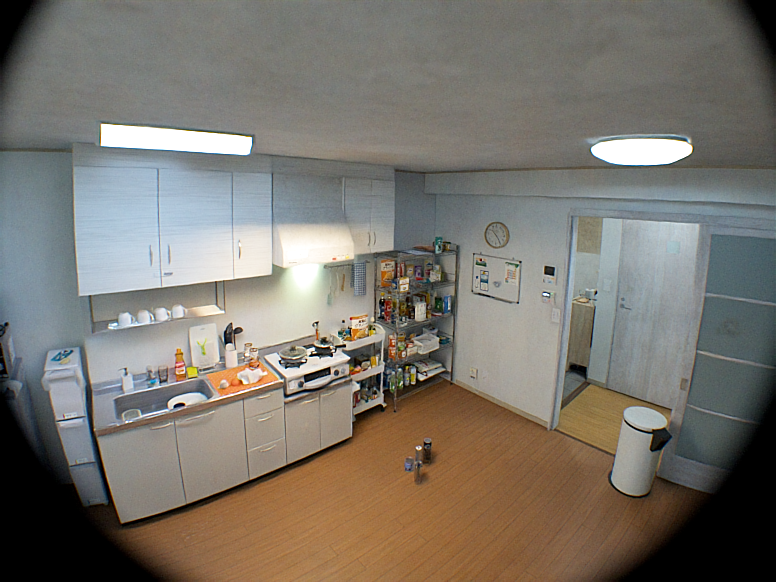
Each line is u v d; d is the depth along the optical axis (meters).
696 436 2.332
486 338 3.816
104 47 0.601
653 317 3.600
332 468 2.748
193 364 2.606
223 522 2.140
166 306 2.521
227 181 2.394
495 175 3.438
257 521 2.183
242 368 2.716
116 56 0.651
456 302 4.107
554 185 3.009
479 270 3.842
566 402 3.718
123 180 1.995
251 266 2.546
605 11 0.465
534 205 3.362
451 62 0.708
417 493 2.511
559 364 3.210
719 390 2.238
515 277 3.524
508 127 1.359
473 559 1.952
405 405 3.691
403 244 4.000
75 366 1.972
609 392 3.887
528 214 3.411
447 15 0.515
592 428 3.244
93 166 1.887
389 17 0.527
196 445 2.203
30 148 1.984
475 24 0.539
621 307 3.801
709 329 2.310
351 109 1.136
